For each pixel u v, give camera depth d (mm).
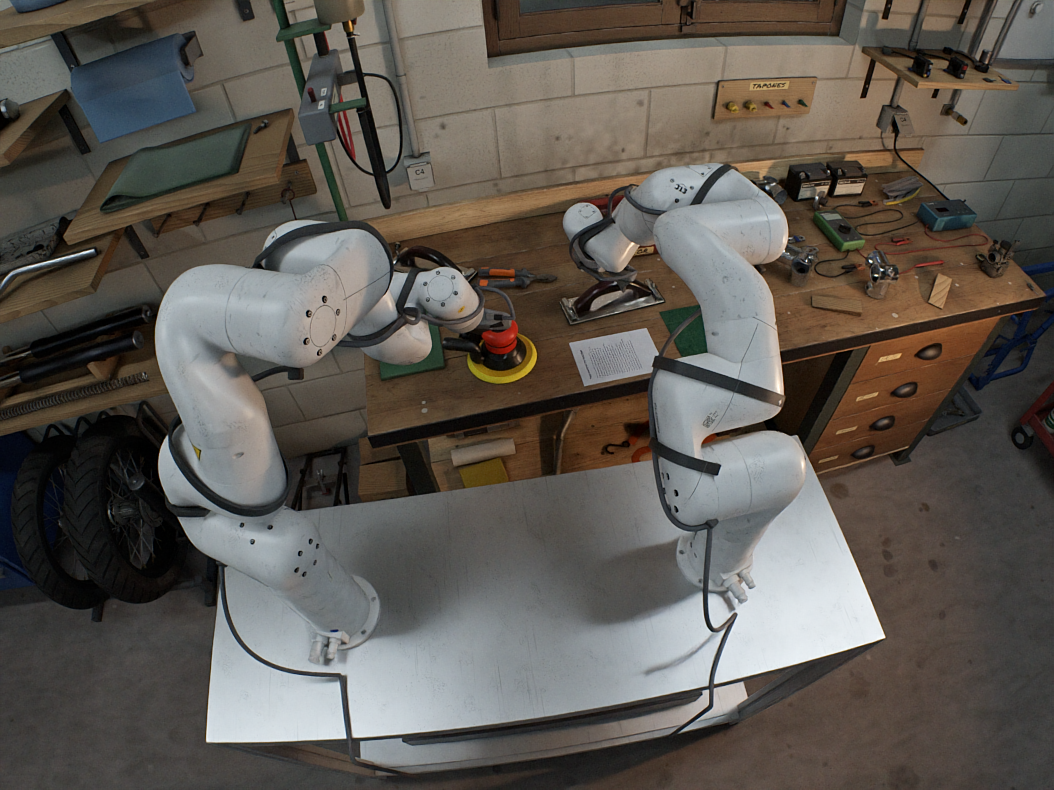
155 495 1338
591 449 1896
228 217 1360
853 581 858
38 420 1293
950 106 1512
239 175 1008
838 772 1398
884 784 1357
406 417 1159
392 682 807
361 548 945
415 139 1312
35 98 980
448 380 1213
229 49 1051
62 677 1622
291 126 1166
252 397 534
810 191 1542
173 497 603
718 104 1405
